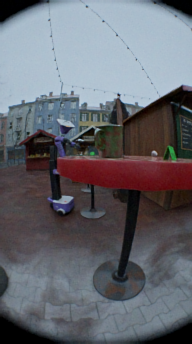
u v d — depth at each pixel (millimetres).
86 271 746
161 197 2025
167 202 1821
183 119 1575
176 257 753
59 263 806
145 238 1187
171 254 819
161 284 498
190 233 1052
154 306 305
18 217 1509
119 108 468
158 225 1424
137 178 183
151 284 528
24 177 4824
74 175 247
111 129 292
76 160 242
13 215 1531
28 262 712
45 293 427
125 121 3535
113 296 461
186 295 285
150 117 2231
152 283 536
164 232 1231
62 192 3005
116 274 646
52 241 1127
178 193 1841
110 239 1237
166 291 409
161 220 1540
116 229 1444
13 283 398
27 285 444
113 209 2070
